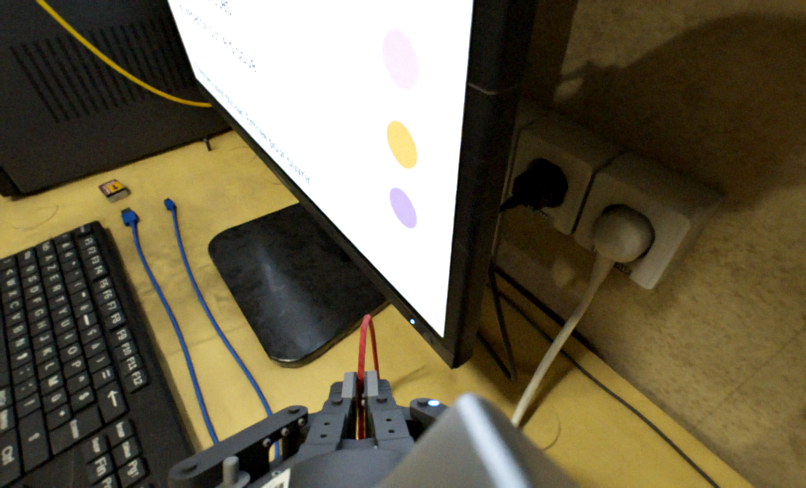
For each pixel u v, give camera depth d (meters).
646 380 0.402
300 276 0.478
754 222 0.271
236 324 0.447
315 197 0.351
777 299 0.280
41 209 0.581
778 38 0.225
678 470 0.347
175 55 0.612
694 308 0.331
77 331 0.418
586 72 0.319
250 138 0.446
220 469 0.145
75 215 0.572
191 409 0.382
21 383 0.379
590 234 0.328
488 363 0.415
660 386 0.392
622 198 0.292
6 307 0.438
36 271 0.472
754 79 0.240
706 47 0.252
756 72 0.238
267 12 0.266
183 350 0.421
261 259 0.497
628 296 0.377
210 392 0.394
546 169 0.345
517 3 0.128
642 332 0.382
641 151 0.311
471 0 0.133
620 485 0.339
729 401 0.341
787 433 0.313
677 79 0.272
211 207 0.584
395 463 0.100
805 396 0.292
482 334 0.439
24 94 0.533
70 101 0.565
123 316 0.426
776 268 0.272
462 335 0.248
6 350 0.404
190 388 0.396
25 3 0.490
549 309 0.473
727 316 0.312
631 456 0.354
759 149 0.252
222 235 0.526
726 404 0.344
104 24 0.544
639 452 0.357
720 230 0.290
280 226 0.538
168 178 0.632
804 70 0.222
